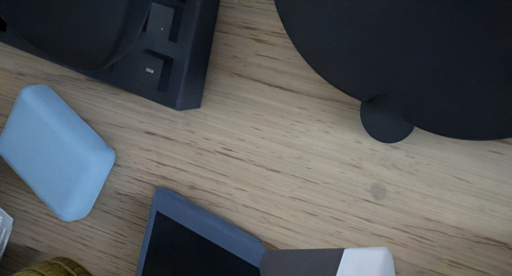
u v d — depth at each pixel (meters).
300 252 0.101
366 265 0.096
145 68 0.429
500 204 0.360
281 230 0.424
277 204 0.423
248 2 0.419
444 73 0.351
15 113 0.491
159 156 0.463
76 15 0.160
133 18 0.149
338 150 0.400
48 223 0.519
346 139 0.397
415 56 0.358
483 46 0.341
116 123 0.478
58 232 0.515
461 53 0.346
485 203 0.364
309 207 0.413
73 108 0.495
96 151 0.467
